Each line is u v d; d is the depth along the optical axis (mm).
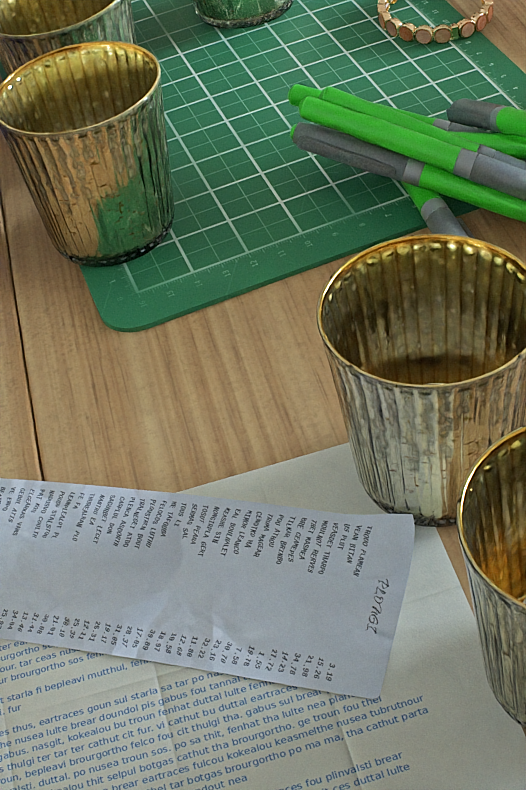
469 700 384
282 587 422
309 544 434
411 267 428
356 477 452
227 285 531
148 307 529
